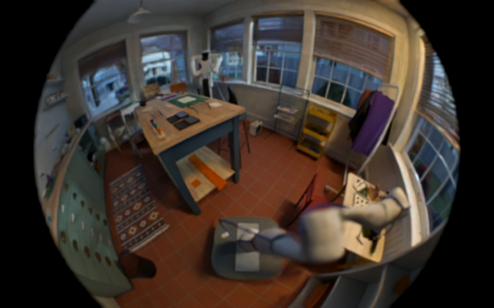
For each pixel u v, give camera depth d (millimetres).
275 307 444
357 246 433
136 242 733
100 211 662
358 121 1071
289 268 735
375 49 686
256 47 1929
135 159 1664
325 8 736
